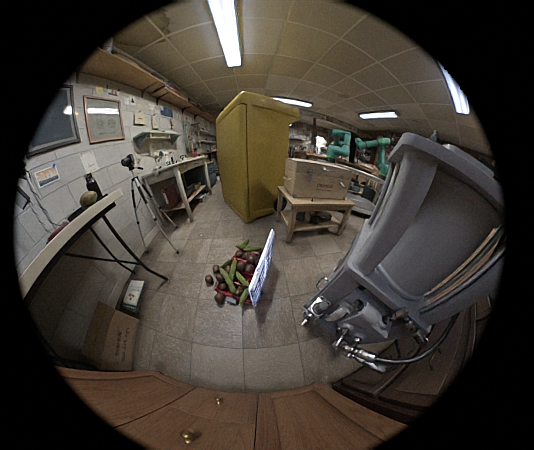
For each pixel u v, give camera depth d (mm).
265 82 1043
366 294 255
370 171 1407
